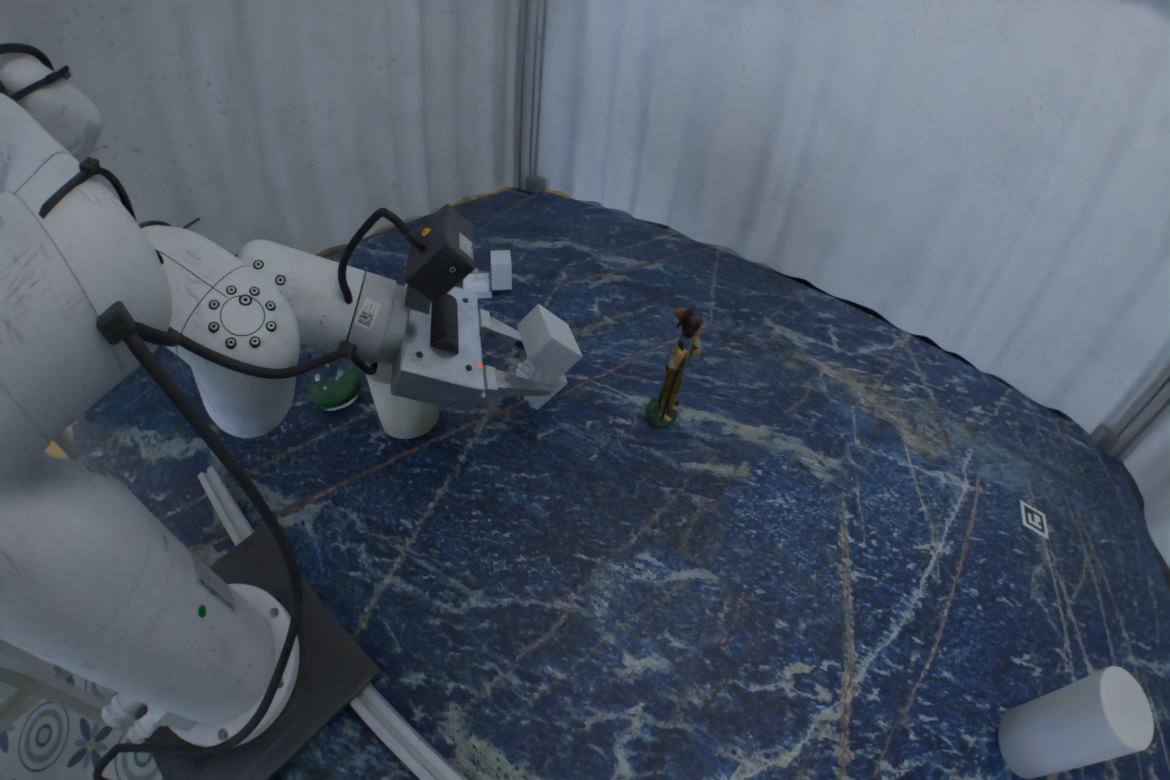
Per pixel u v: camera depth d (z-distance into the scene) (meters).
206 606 0.180
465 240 0.315
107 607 0.116
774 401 0.566
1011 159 0.528
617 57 0.825
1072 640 0.314
